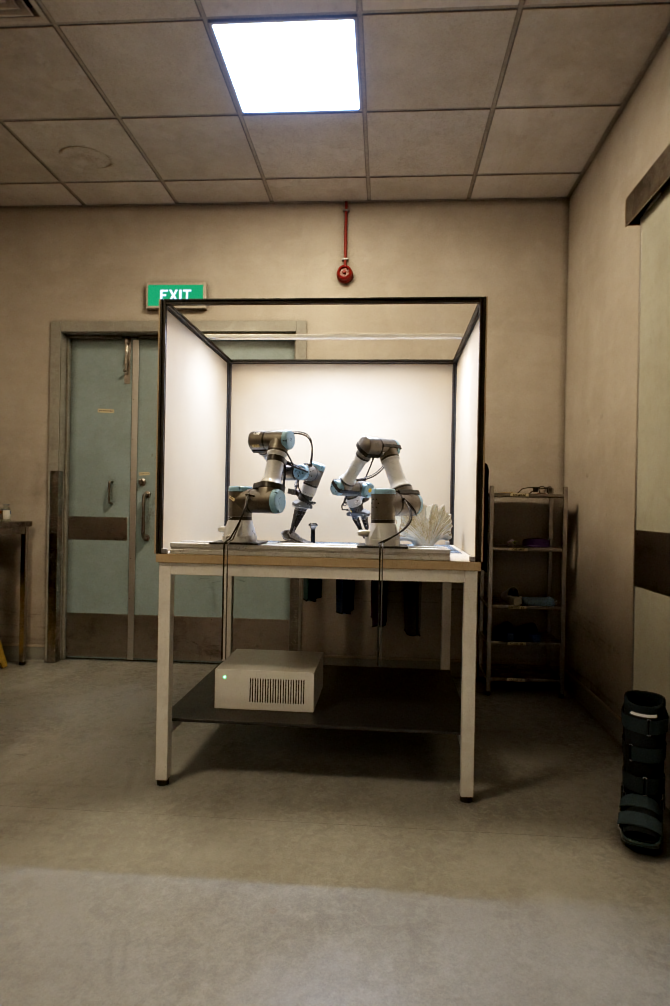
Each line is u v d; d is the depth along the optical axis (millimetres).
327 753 2648
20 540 4065
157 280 4002
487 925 1577
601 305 3200
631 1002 1339
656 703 2093
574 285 3671
